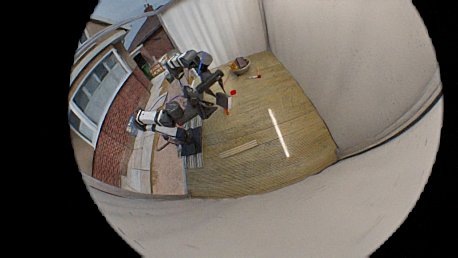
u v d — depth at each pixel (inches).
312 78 22.12
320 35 13.72
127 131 60.63
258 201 11.67
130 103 73.67
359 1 3.69
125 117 62.17
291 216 4.65
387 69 4.77
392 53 3.37
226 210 8.50
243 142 23.89
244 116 27.94
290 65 31.56
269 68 37.67
